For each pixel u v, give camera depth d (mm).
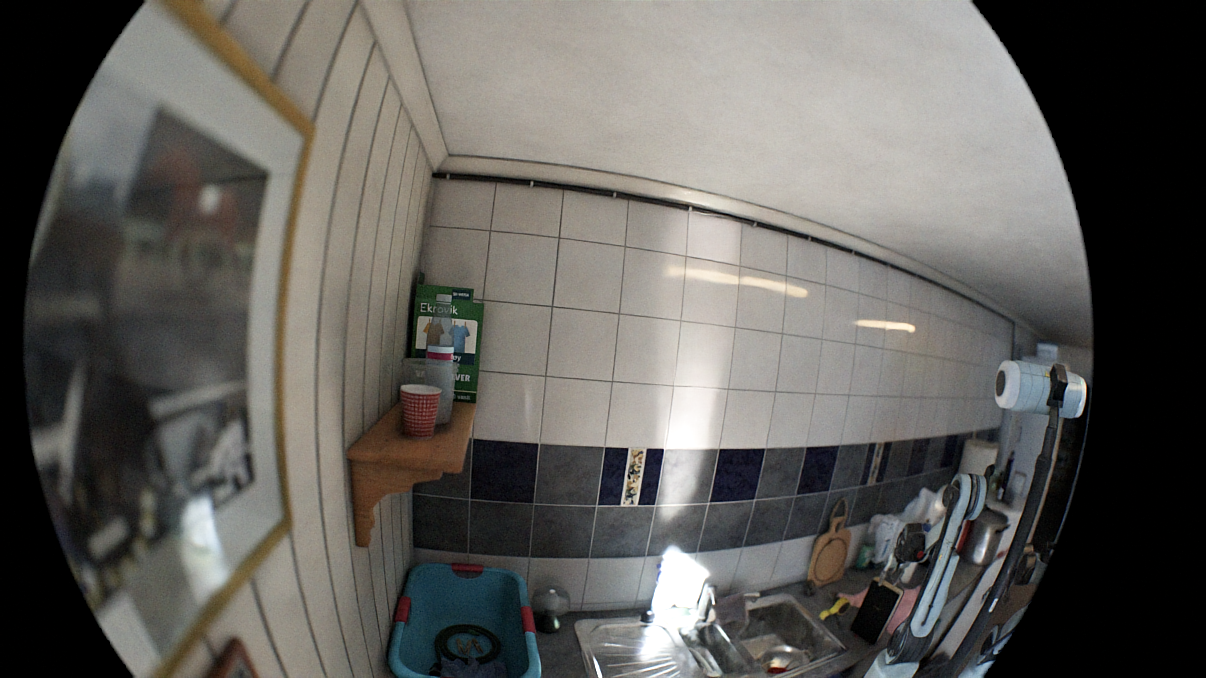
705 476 1407
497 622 1254
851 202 1060
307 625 430
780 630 1354
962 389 1622
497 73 711
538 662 868
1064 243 448
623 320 1330
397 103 710
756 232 1369
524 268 1282
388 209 806
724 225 1352
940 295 1539
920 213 933
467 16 519
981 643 1072
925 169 669
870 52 394
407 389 833
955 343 1583
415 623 1041
